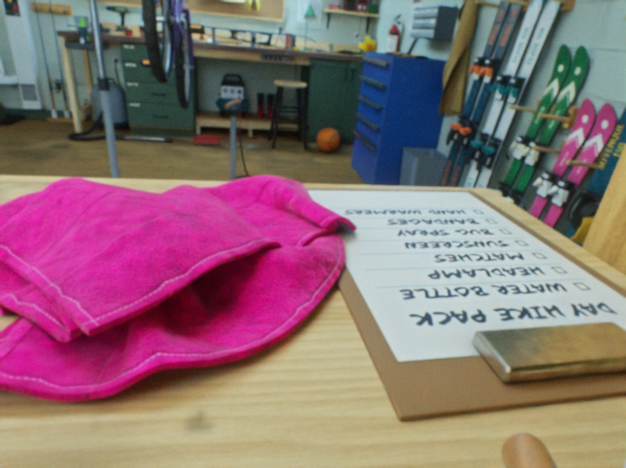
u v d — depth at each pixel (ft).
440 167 9.664
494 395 0.696
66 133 13.190
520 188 6.777
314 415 0.642
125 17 13.796
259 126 14.757
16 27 13.082
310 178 11.183
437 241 1.219
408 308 0.899
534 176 7.033
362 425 0.633
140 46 12.395
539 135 6.922
